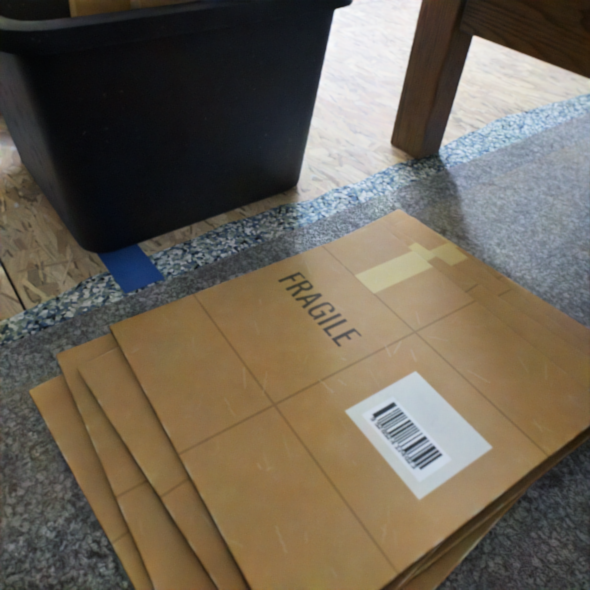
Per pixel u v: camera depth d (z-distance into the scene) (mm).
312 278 547
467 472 395
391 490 381
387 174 775
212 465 387
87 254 604
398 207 709
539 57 613
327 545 350
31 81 443
